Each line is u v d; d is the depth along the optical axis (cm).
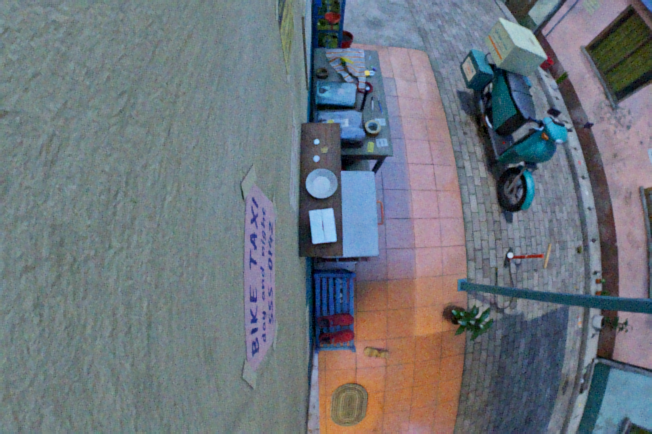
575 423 162.4
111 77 5.4
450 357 202.2
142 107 7.4
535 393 189.1
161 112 8.7
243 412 16.4
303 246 79.7
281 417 31.8
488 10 313.6
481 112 231.2
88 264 5.1
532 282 217.3
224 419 12.6
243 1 16.1
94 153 5.3
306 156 85.6
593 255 213.6
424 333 207.1
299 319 73.3
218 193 16.0
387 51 268.7
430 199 231.8
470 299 213.7
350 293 159.8
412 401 192.8
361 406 190.8
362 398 192.6
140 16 5.7
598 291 199.1
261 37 23.8
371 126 160.2
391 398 193.7
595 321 188.8
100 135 5.4
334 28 164.0
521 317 209.6
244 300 20.7
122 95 6.1
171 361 8.7
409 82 259.2
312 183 82.8
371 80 168.3
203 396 10.8
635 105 131.4
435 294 214.4
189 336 10.8
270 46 29.0
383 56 266.5
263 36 24.6
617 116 166.1
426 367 200.3
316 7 141.3
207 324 13.1
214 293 14.7
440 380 197.3
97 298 5.3
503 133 213.5
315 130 87.7
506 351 202.2
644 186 139.4
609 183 199.2
